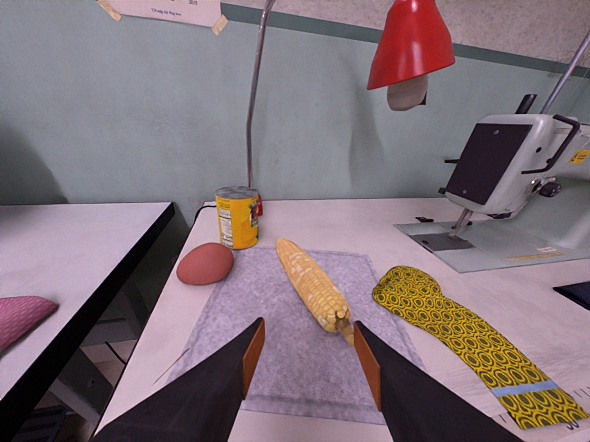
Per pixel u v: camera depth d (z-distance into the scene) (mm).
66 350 216
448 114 580
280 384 179
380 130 565
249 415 160
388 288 269
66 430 647
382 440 152
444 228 479
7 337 189
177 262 320
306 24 420
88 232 383
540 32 515
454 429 56
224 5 383
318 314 217
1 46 355
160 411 63
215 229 420
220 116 474
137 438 54
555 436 158
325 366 194
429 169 663
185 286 277
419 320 245
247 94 463
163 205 513
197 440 55
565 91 614
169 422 59
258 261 331
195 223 438
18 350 192
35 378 184
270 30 414
